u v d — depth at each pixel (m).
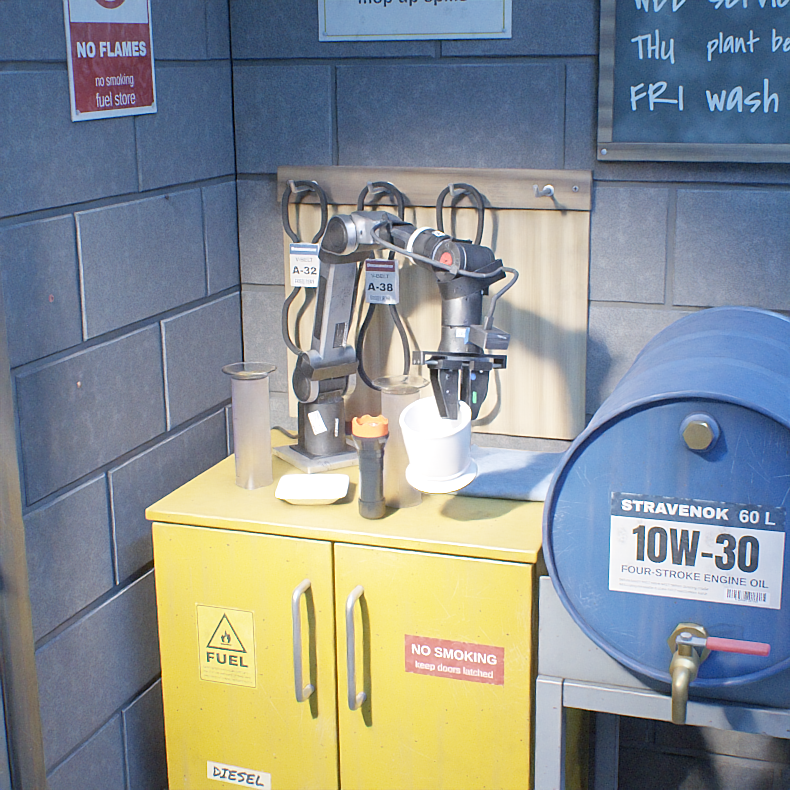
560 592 1.667
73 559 1.923
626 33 2.064
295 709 1.985
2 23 1.680
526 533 1.864
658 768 2.349
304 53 2.252
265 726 2.010
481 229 2.152
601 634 1.675
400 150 2.238
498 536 1.854
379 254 2.283
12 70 1.714
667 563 1.624
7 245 1.722
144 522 2.117
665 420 1.584
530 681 1.850
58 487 1.875
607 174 2.134
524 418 2.267
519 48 2.132
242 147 2.330
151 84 2.038
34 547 1.826
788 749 2.262
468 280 1.829
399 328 2.239
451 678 1.886
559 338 2.214
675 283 2.140
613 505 1.629
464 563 1.837
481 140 2.188
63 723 1.926
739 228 2.087
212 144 2.255
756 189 2.070
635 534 1.629
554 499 1.653
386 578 1.883
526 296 2.215
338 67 2.238
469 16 2.142
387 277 2.222
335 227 2.020
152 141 2.060
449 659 1.880
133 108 1.992
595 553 1.652
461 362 1.837
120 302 2.001
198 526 1.971
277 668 1.978
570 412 2.238
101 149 1.922
